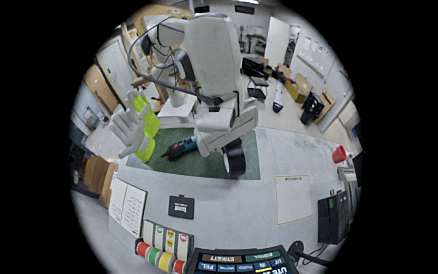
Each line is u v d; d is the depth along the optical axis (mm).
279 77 2294
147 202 347
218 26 73
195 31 79
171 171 402
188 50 116
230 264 162
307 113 1573
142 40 198
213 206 342
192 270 140
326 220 203
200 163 411
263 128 476
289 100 1996
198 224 316
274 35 1963
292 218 291
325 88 1129
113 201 325
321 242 184
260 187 359
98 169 461
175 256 252
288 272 101
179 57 134
